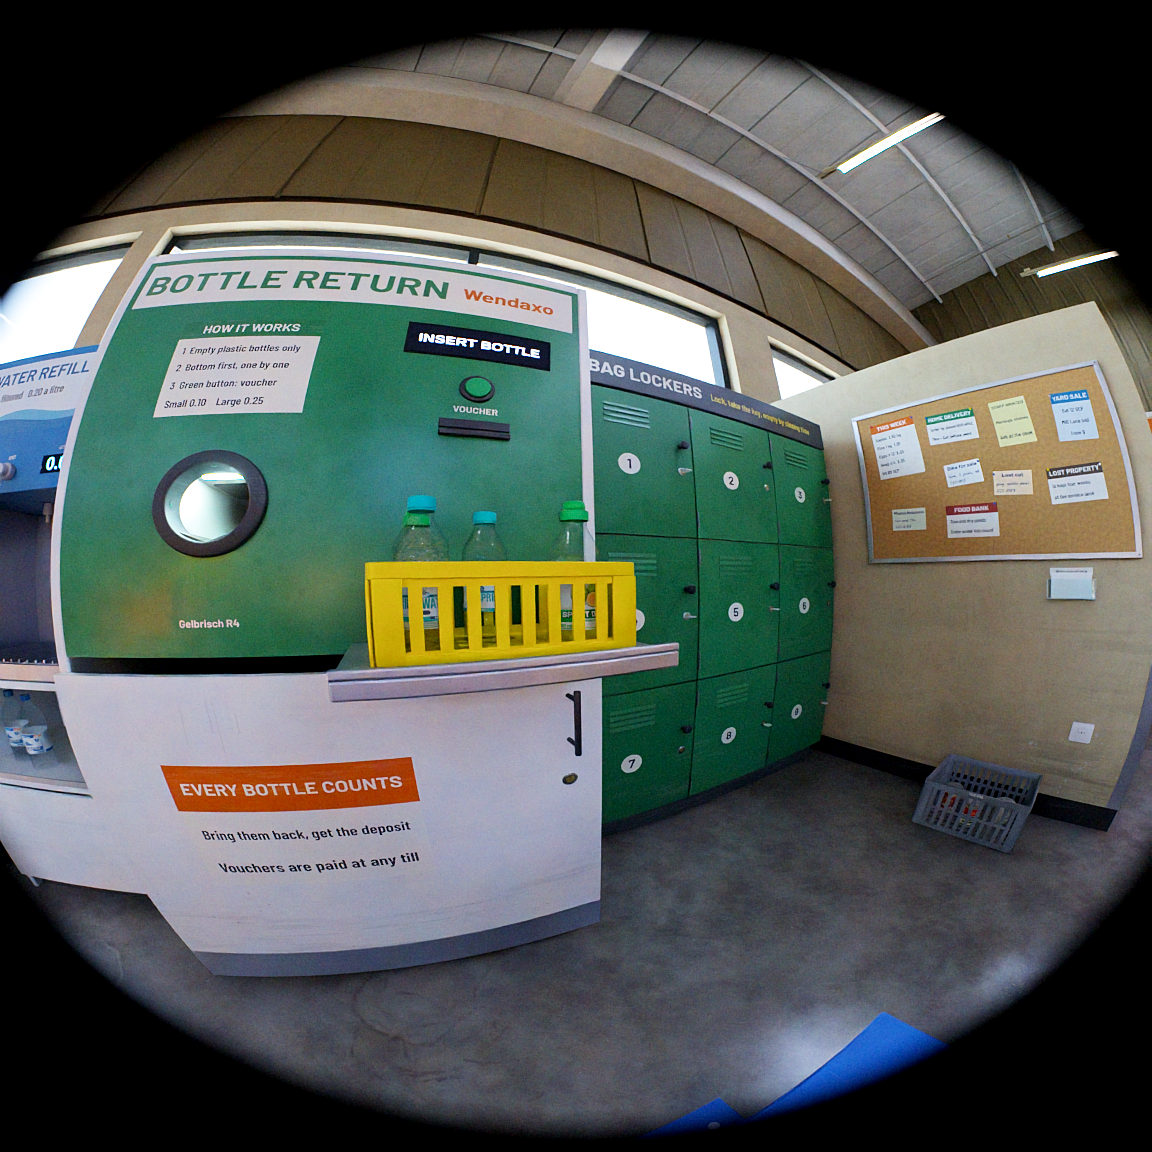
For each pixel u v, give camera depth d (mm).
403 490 577
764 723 1422
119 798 335
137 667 528
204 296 386
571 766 682
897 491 1373
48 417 409
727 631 1313
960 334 3430
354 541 548
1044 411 760
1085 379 582
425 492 592
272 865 442
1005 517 977
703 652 1267
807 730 1572
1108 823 467
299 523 511
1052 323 607
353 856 507
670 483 1202
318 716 505
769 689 1427
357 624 551
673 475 1208
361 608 554
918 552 1314
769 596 1408
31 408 375
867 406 1437
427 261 557
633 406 1145
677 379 1223
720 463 1298
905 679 1365
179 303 367
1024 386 798
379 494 562
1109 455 587
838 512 1663
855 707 1573
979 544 1080
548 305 669
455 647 503
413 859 551
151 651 406
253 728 460
